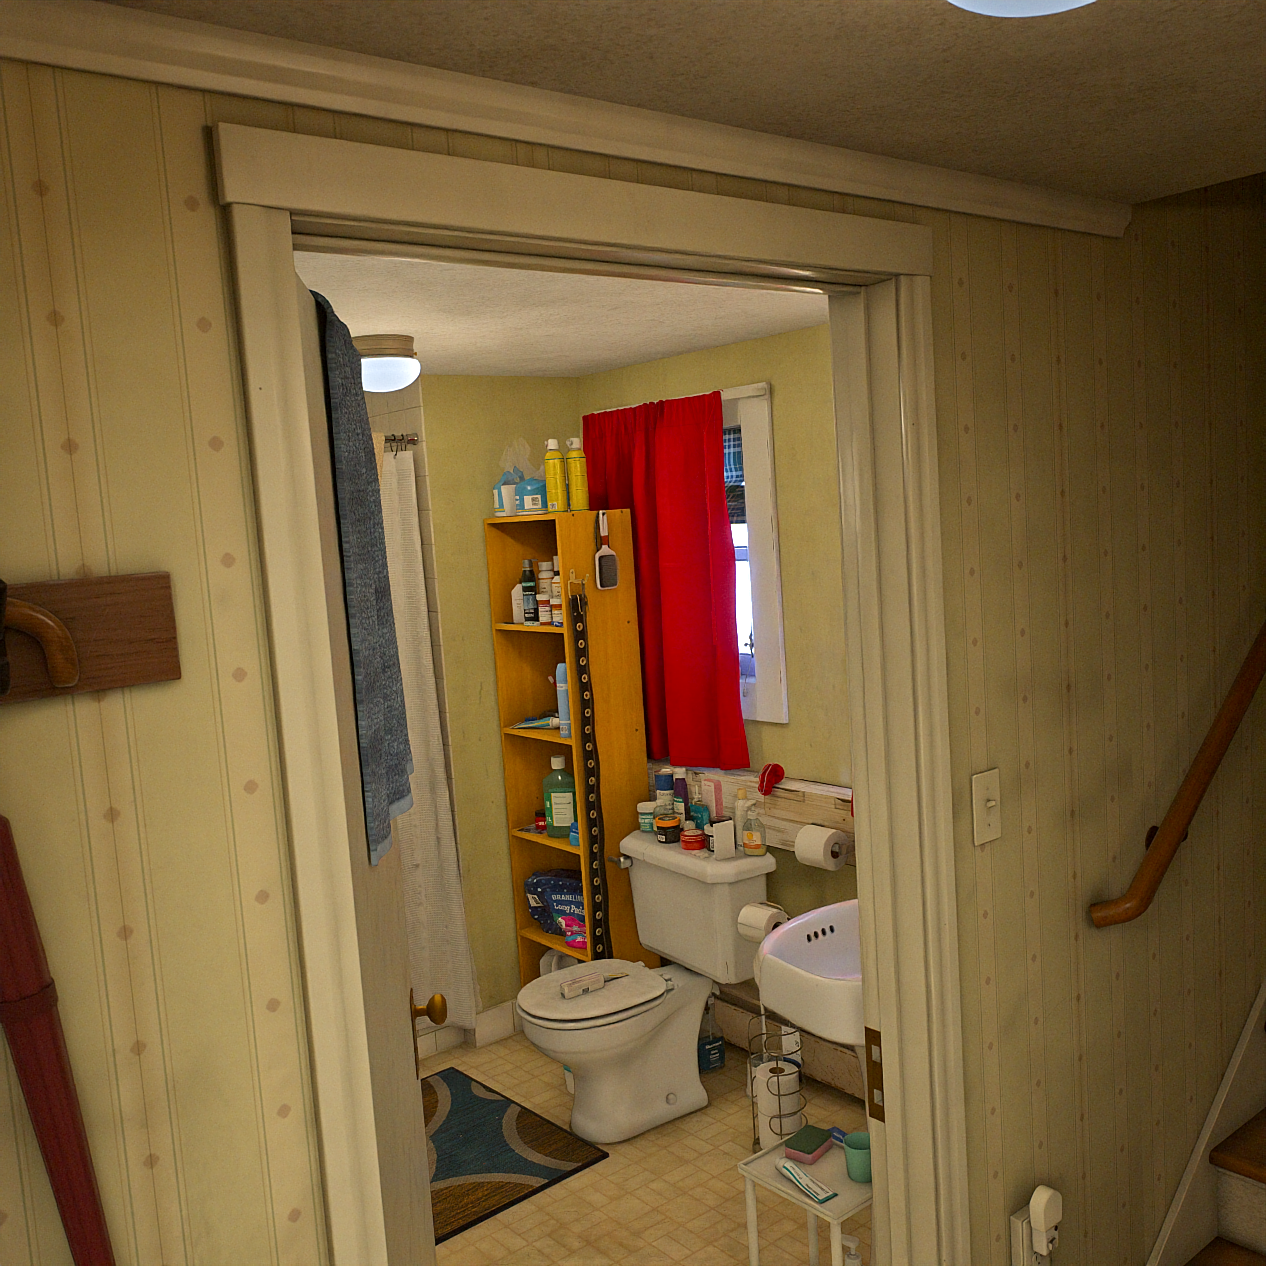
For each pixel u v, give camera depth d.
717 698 3.714
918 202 1.773
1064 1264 2.146
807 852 3.278
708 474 3.586
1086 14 1.229
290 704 1.190
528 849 4.097
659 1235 2.923
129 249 1.096
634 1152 3.308
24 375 1.046
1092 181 1.923
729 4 1.144
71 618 1.060
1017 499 1.971
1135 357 2.182
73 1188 1.046
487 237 1.330
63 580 1.056
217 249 1.146
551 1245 2.913
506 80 1.303
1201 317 2.327
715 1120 3.450
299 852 1.201
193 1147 1.163
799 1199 2.275
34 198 1.046
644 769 3.881
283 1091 1.218
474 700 3.984
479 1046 4.034
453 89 1.268
